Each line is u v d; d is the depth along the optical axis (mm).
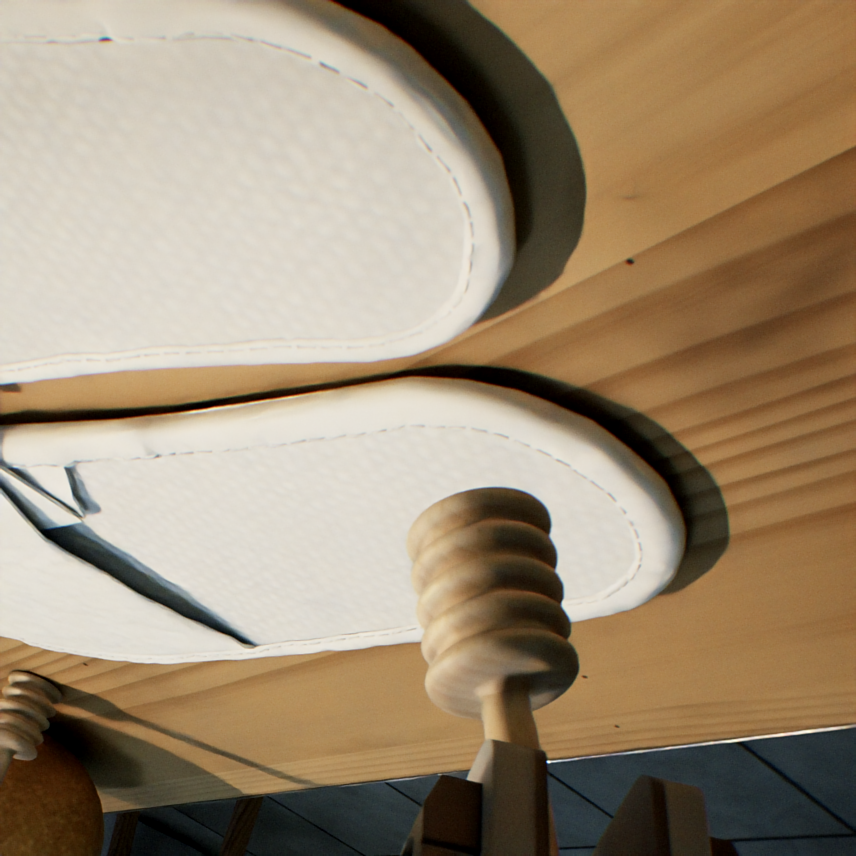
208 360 288
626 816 185
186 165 240
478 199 221
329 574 356
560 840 2679
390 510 318
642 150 215
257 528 348
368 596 360
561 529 300
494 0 201
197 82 222
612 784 2366
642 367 257
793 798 2165
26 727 522
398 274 246
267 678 449
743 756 2104
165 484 344
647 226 228
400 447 294
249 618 398
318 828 3160
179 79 223
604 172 221
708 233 224
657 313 244
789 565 294
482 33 207
